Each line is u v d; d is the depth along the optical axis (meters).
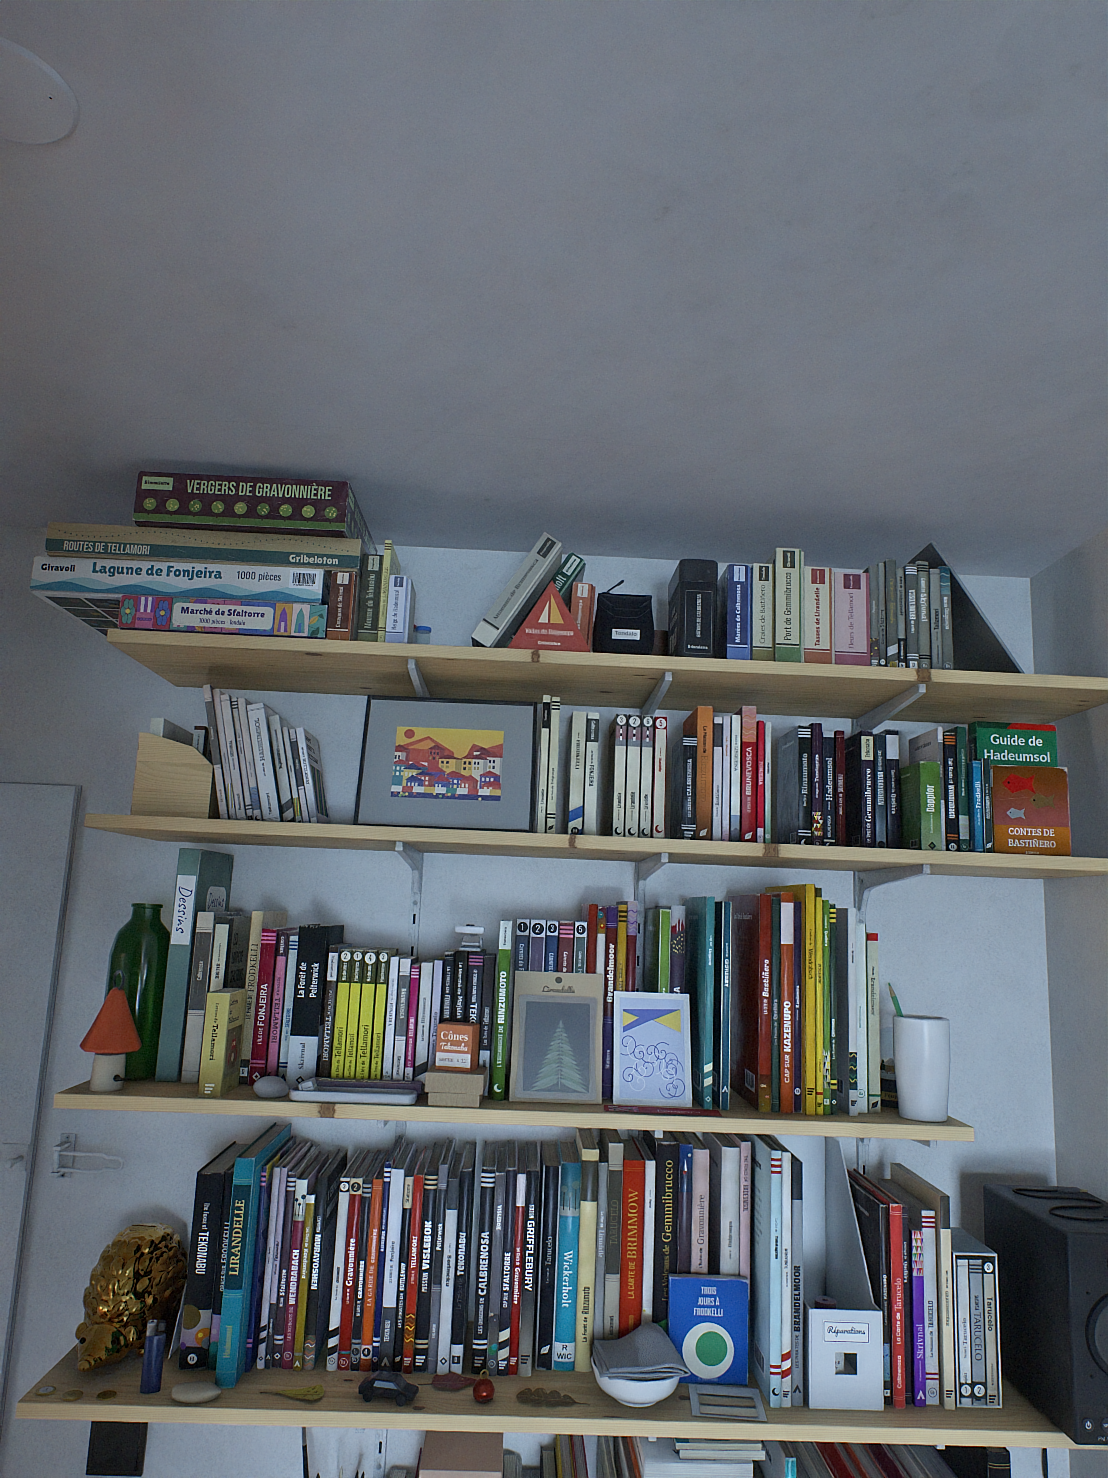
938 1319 1.328
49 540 1.410
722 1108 1.353
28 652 1.680
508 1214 1.371
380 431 1.322
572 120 0.792
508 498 1.518
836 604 1.446
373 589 1.439
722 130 0.796
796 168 0.833
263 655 1.424
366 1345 1.337
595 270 0.975
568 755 1.524
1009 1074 1.613
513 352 1.123
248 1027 1.408
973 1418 1.275
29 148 0.846
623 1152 1.465
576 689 1.558
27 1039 1.555
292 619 1.403
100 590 1.409
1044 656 1.700
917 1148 1.589
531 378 1.176
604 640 1.428
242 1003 1.379
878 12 0.688
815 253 0.937
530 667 1.429
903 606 1.456
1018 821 1.431
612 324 1.062
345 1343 1.337
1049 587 1.694
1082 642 1.585
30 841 1.607
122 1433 1.472
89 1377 1.285
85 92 0.785
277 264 0.986
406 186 0.872
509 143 0.819
